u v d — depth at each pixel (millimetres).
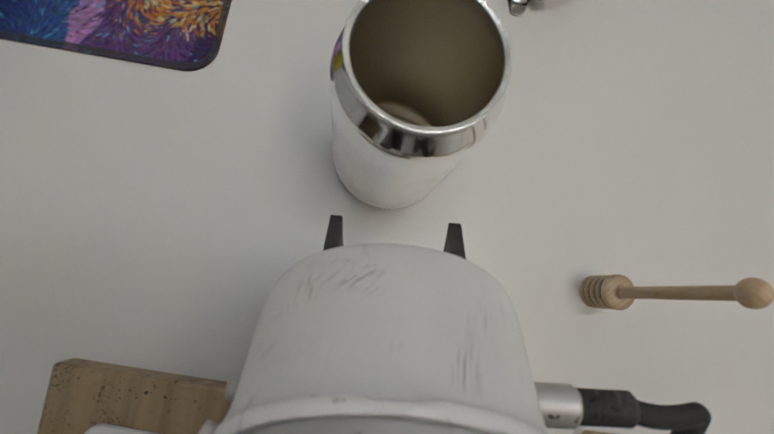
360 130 145
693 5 297
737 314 266
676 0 296
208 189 244
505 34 141
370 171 177
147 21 252
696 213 273
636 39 288
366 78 216
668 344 259
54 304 227
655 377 255
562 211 264
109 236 235
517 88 273
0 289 225
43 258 230
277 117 254
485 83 177
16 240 229
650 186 273
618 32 287
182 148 246
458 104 211
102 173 239
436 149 144
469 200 259
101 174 239
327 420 65
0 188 232
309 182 251
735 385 259
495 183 262
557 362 250
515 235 259
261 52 259
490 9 142
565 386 106
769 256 274
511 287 254
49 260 230
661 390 254
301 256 244
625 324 258
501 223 259
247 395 88
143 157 243
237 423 74
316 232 247
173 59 250
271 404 71
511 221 260
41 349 223
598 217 266
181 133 247
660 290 200
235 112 252
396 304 97
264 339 100
